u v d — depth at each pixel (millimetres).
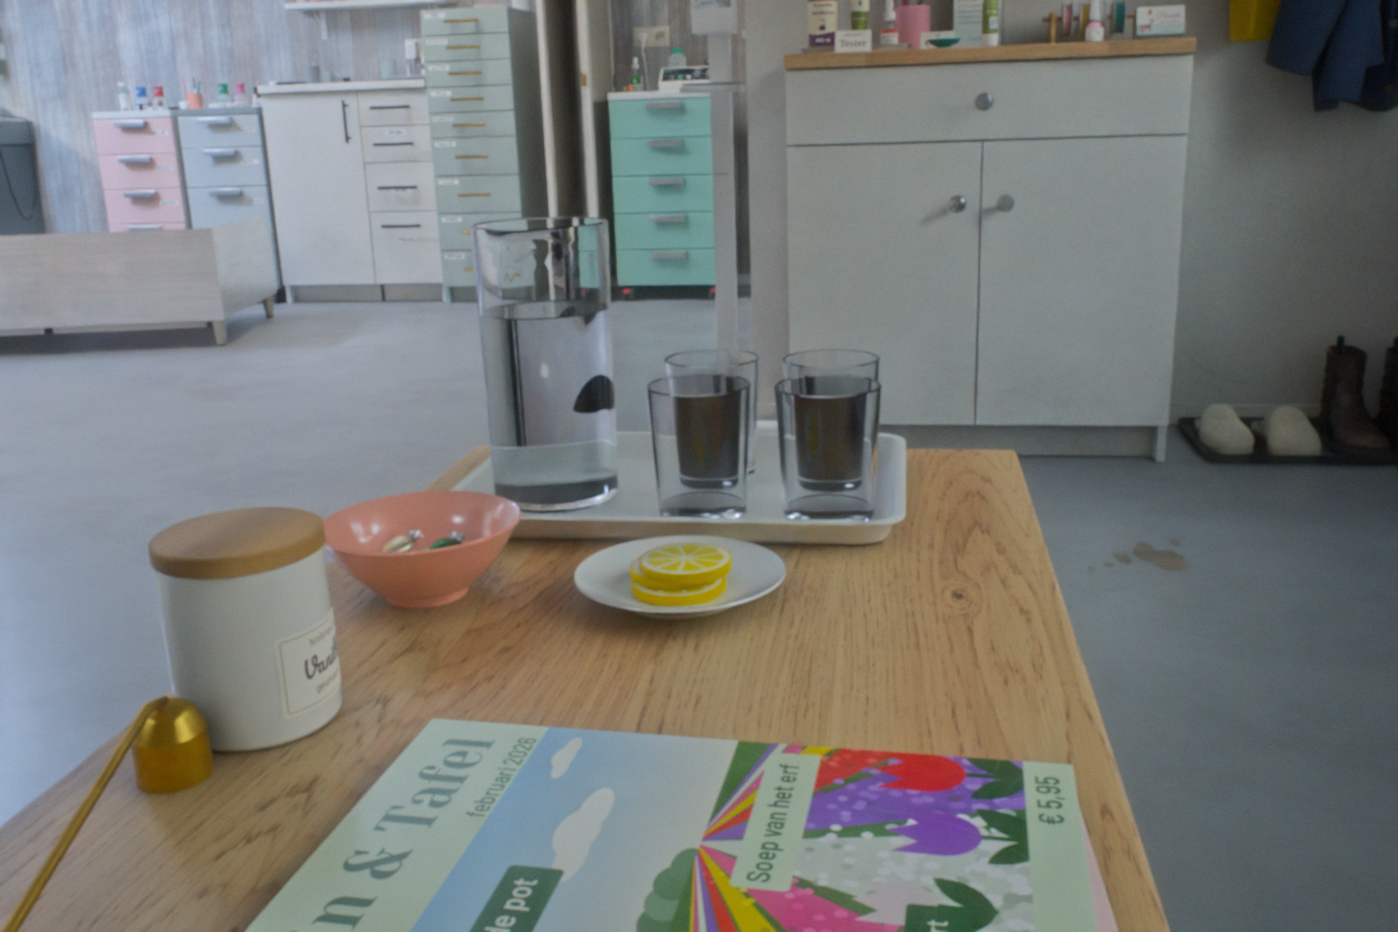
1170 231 2474
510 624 704
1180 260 2828
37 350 4443
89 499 2610
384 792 509
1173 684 1623
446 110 5020
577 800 498
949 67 2458
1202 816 1324
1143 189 2461
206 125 5238
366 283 5309
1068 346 2564
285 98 5152
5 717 1643
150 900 463
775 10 2823
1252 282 2817
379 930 422
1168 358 2539
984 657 642
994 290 2557
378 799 504
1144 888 450
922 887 435
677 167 4955
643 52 5297
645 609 677
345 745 573
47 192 5919
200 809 524
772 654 654
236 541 564
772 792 499
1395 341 2741
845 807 486
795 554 800
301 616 569
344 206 5235
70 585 2116
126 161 5308
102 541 2339
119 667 1785
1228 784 1383
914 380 2632
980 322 2579
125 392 3673
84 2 5646
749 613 708
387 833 479
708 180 4950
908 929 413
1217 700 1576
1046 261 2526
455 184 5095
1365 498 2336
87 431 3208
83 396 3637
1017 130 2469
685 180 4964
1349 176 2727
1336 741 1467
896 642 663
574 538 840
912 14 2677
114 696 1694
